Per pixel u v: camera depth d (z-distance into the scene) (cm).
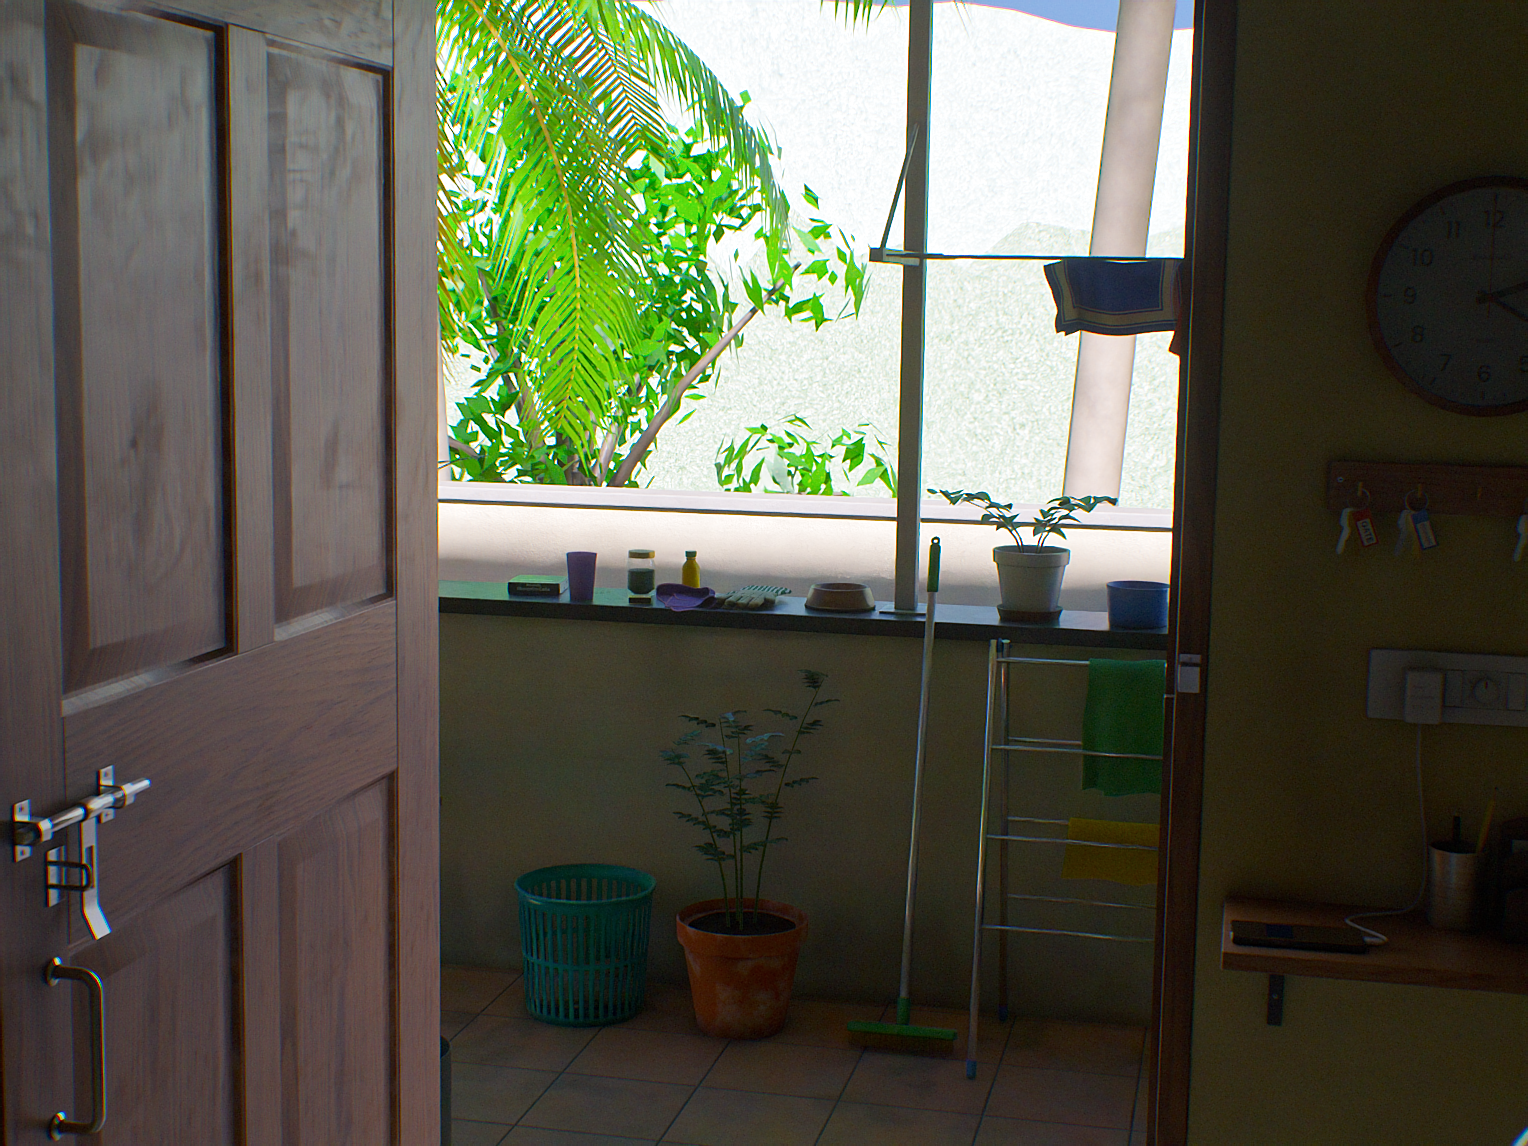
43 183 189.5
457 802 519.5
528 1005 489.1
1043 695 483.9
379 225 264.8
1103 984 489.1
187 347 217.1
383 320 267.4
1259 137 254.3
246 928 235.5
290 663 243.4
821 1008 496.5
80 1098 204.5
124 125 203.2
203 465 221.6
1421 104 249.8
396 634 273.7
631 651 504.6
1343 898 263.2
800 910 486.4
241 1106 236.9
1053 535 766.1
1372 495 255.1
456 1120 426.2
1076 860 468.2
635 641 504.1
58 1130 198.2
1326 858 263.1
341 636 256.8
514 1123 425.2
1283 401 257.4
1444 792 258.9
